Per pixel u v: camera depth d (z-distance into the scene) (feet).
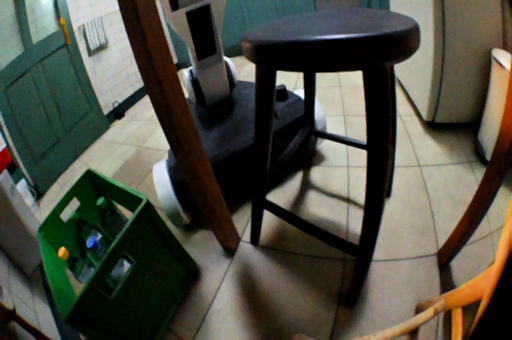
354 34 0.436
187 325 1.060
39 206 2.997
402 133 1.839
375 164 0.581
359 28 0.491
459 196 0.793
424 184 1.198
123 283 0.813
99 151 4.420
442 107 1.367
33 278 0.783
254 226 1.417
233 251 1.523
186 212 1.791
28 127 3.102
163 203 1.576
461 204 0.724
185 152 1.050
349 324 0.737
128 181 2.910
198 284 1.362
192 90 2.211
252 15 6.267
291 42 0.545
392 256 0.944
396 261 0.891
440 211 0.886
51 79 3.744
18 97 2.743
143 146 3.784
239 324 1.017
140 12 0.739
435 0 0.931
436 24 1.050
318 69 0.533
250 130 1.840
